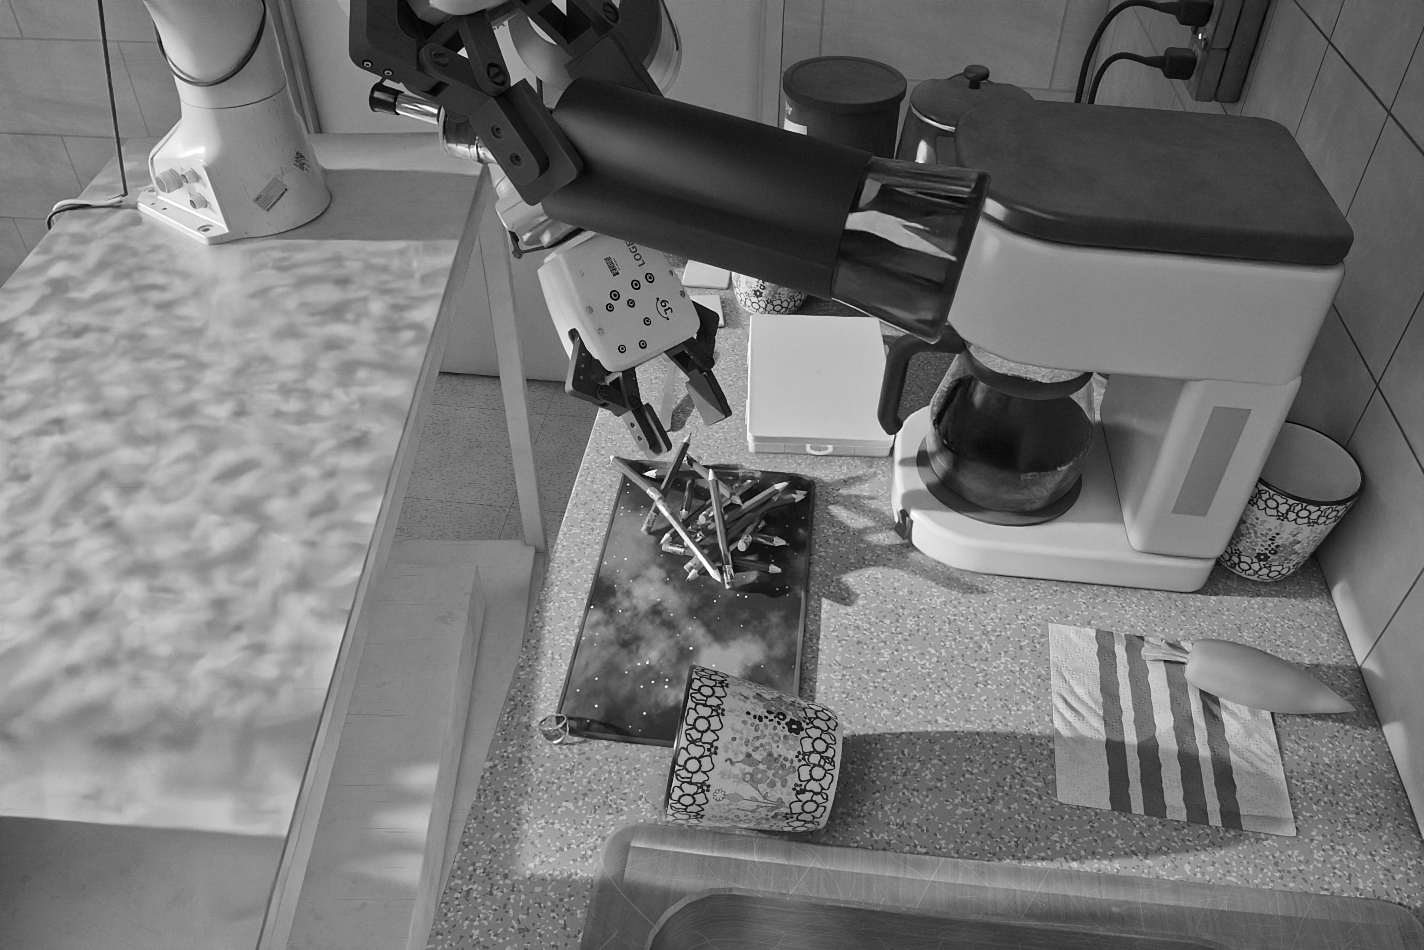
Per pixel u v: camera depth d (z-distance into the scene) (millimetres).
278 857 630
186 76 1062
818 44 1844
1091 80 1827
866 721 749
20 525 831
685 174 407
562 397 2477
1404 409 753
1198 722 749
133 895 610
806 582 841
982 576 851
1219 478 756
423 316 1052
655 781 711
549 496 2232
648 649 790
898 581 847
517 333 1548
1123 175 683
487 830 683
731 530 848
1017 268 677
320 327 1036
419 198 1230
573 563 857
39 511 843
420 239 1161
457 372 2529
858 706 758
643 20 692
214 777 669
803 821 644
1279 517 791
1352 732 744
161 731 693
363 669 1501
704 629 804
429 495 2229
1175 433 741
